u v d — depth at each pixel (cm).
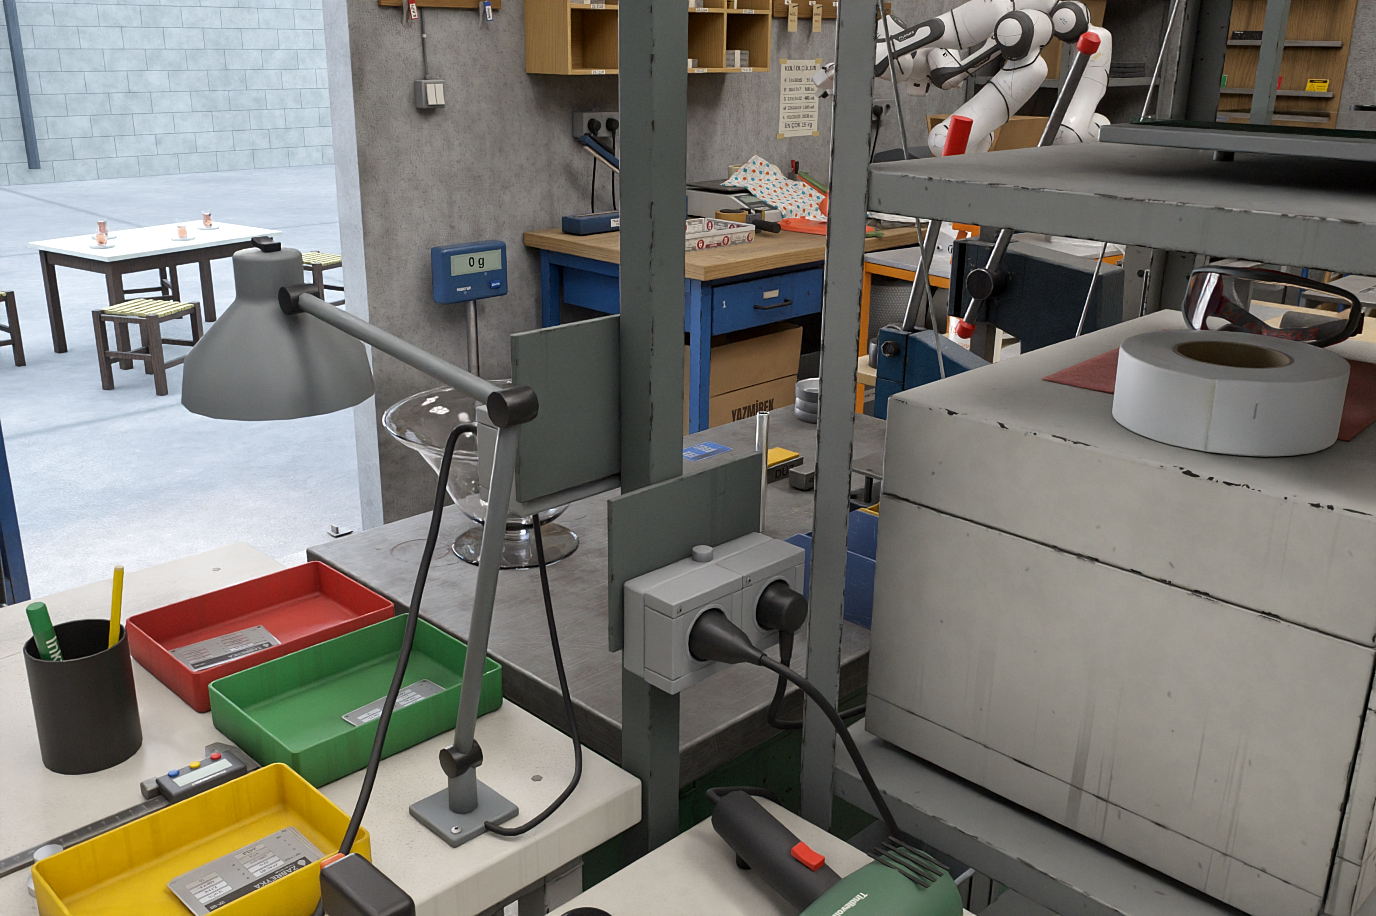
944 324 497.7
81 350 570.5
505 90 351.7
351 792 96.6
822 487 100.0
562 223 364.6
